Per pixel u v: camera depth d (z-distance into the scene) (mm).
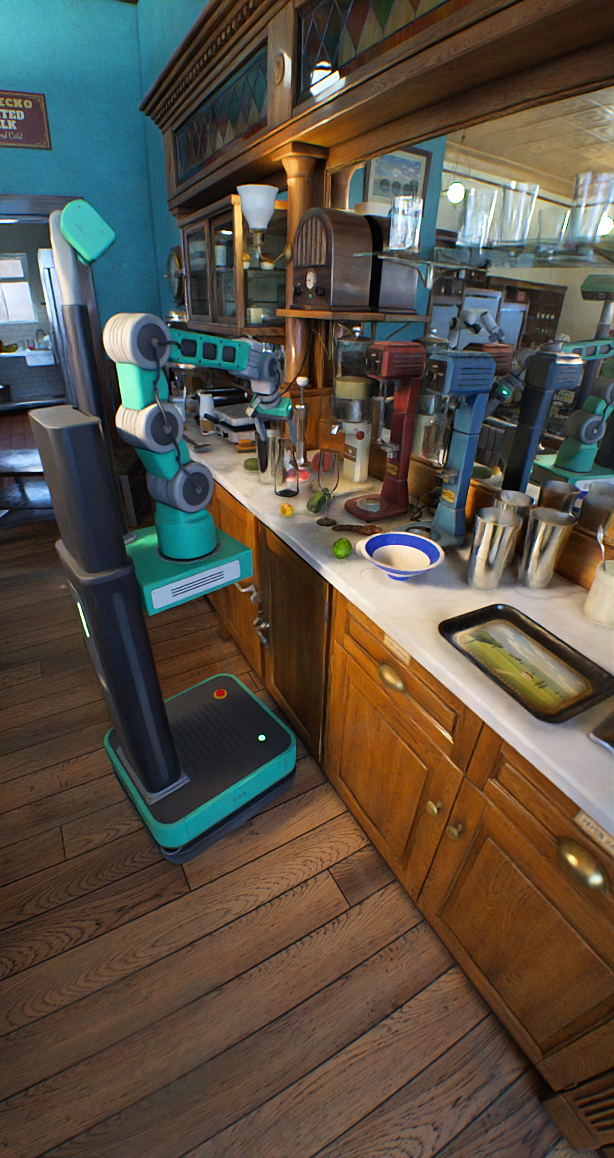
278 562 1444
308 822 1511
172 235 3097
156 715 1156
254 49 1397
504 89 899
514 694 751
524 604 1019
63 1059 946
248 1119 884
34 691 1958
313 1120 887
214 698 1634
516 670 828
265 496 1519
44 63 2606
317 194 1550
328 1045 1008
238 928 1228
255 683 2061
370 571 1122
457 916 1040
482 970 1012
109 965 1127
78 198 3081
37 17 2464
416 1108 907
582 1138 801
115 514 883
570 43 735
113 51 2744
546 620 969
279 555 1403
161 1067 953
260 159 1563
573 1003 758
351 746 1318
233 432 1970
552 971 790
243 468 1760
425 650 875
